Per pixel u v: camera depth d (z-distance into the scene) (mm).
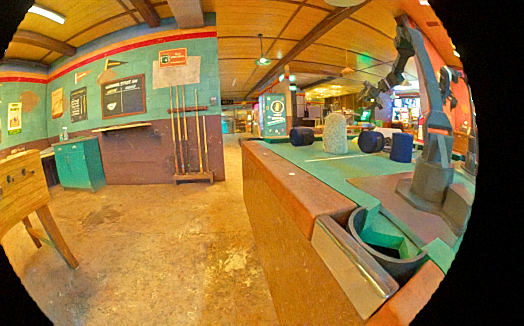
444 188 125
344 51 3198
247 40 3132
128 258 951
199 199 1967
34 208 474
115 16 1560
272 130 5163
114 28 1876
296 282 274
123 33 1993
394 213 188
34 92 1607
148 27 2020
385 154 621
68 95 2091
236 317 577
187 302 665
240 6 1926
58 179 2372
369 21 1650
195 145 2441
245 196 1140
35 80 1552
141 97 2234
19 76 995
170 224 1442
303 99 8691
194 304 655
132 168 2444
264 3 1833
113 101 2204
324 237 168
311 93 10310
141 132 2347
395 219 179
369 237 189
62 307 274
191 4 1509
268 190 508
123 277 765
